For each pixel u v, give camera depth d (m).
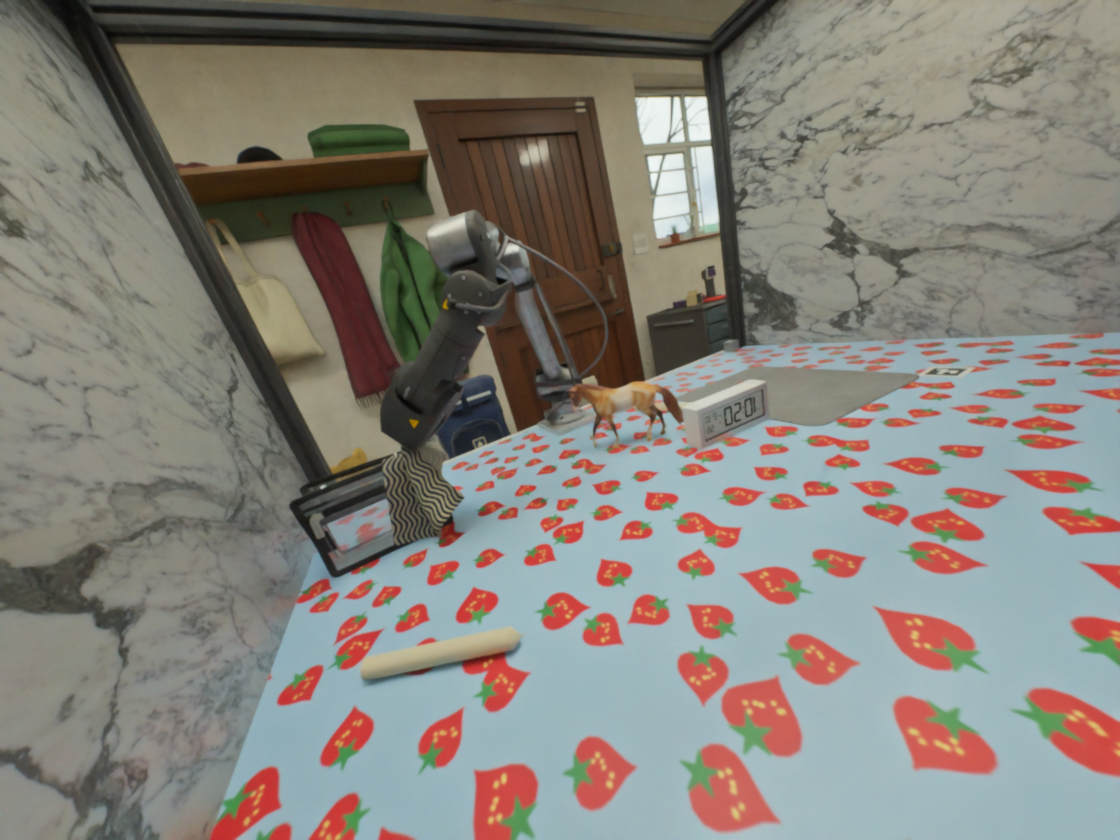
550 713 0.275
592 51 0.878
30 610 0.206
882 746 0.208
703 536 0.417
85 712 0.211
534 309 0.732
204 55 1.245
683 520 0.455
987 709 0.210
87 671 0.221
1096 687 0.205
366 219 1.536
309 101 1.395
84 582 0.241
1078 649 0.224
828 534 0.370
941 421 0.511
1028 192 0.656
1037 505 0.334
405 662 0.337
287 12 0.608
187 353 0.489
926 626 0.262
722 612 0.318
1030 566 0.282
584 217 2.028
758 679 0.259
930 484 0.399
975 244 0.737
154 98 1.212
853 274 0.942
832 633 0.276
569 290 2.047
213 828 0.257
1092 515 0.309
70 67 0.476
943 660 0.239
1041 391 0.515
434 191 1.648
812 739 0.219
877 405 0.608
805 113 0.904
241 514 0.461
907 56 0.723
